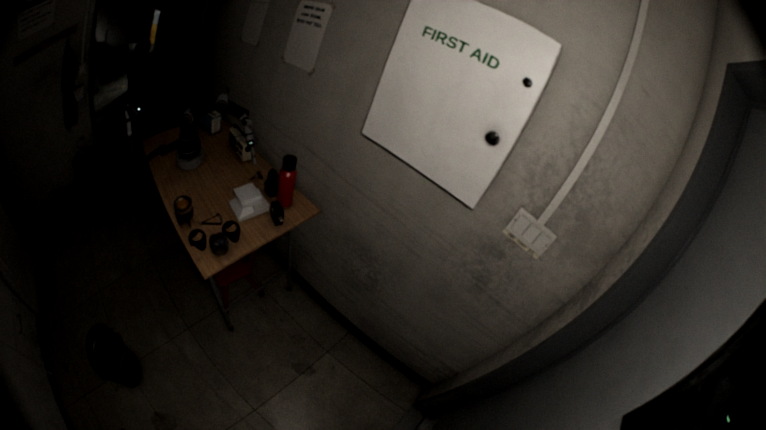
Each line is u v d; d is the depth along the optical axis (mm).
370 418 1157
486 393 872
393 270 1119
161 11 2205
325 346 1439
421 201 914
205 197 1036
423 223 943
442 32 509
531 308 795
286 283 1669
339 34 827
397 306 1197
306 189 1252
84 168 1096
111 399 467
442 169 657
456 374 1161
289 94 1086
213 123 1316
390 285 1167
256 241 981
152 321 1060
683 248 266
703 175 188
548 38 376
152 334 1002
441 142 631
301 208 1184
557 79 511
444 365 1183
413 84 609
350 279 1322
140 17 3484
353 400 1224
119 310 950
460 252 896
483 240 828
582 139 530
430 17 505
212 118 1289
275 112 1186
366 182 1022
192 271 1446
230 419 877
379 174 973
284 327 1442
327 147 1071
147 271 1266
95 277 954
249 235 989
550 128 579
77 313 661
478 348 1008
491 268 845
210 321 1271
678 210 276
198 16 1032
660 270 339
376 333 1396
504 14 407
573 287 672
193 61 1215
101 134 1839
